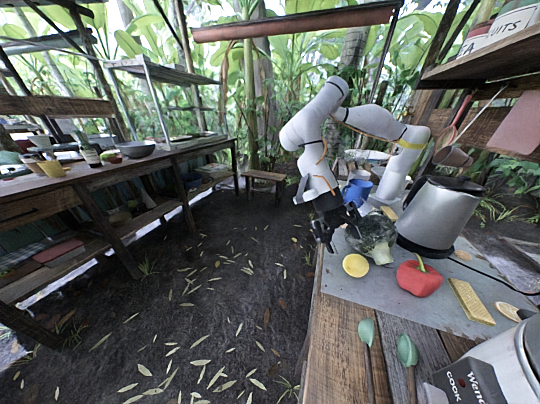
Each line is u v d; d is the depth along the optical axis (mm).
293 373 847
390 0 1291
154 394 773
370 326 298
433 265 474
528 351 171
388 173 761
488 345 223
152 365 860
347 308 365
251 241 1696
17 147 974
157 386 796
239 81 4956
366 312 359
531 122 411
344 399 249
